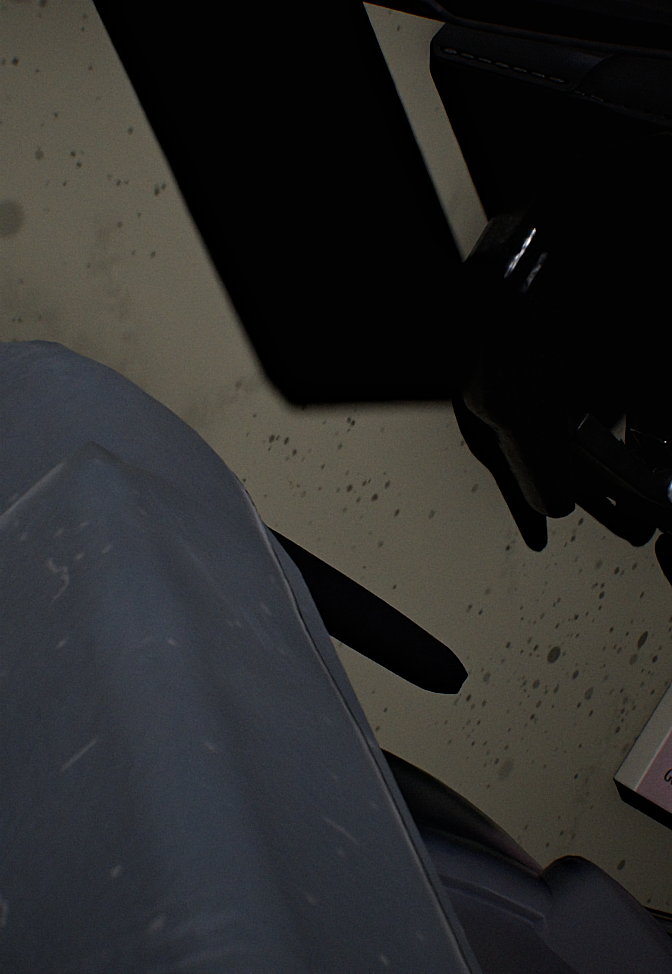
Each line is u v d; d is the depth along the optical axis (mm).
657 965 87
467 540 466
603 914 91
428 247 418
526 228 414
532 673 505
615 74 358
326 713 50
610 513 501
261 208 382
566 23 319
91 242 358
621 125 445
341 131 389
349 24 379
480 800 511
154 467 59
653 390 472
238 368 394
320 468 422
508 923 90
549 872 95
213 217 375
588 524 496
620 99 356
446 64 392
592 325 466
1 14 327
